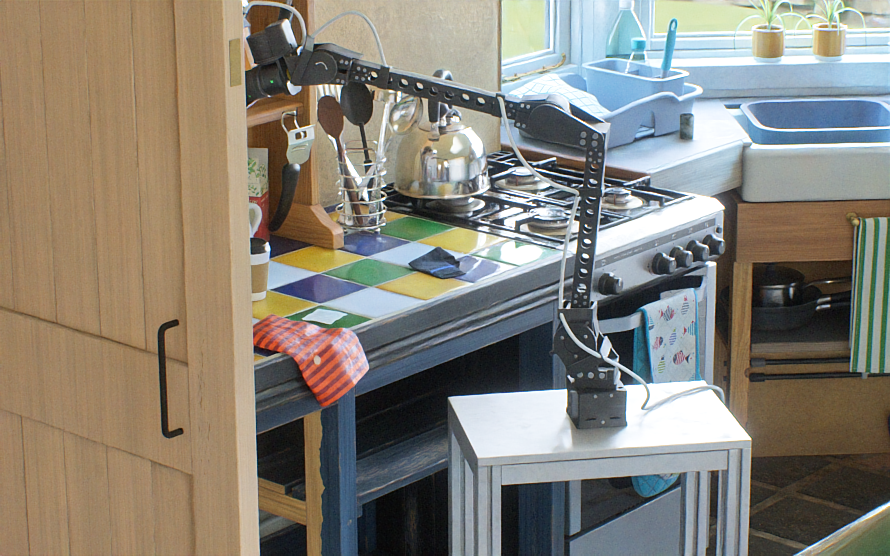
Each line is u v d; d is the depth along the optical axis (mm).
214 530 3835
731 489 4210
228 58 3580
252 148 4805
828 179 5543
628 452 4157
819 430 6227
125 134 3775
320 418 4355
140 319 3853
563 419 4286
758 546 5692
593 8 5863
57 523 4120
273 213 4869
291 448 4646
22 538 4195
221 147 3622
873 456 6233
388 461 4570
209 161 3646
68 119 3857
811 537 5741
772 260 5595
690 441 4180
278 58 4172
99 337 3930
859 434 6238
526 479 4142
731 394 5713
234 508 3791
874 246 5544
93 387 3953
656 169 5285
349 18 5034
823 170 5536
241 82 3609
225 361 3726
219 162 3632
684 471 4187
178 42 3631
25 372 4064
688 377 5047
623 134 5468
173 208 3741
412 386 4965
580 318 4208
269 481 4486
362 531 5254
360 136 5128
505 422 4273
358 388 4349
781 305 5768
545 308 4728
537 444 4171
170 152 3716
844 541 1204
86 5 3766
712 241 5056
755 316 5744
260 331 4222
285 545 5155
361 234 4881
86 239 3896
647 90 5560
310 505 4425
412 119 4890
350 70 4166
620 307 4920
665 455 4172
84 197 3875
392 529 5230
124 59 3736
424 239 4847
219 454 3785
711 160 5431
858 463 6189
